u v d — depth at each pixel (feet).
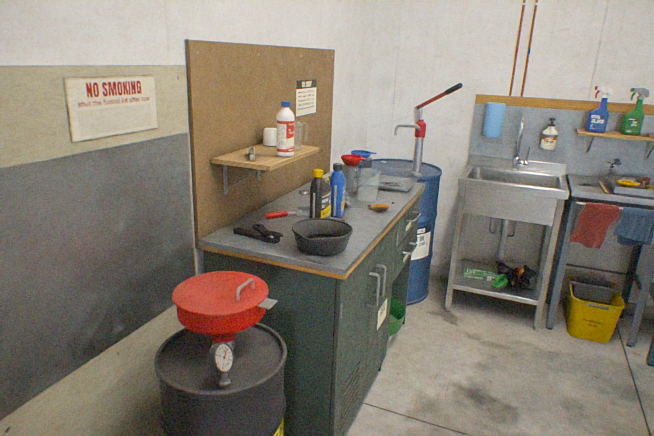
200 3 5.389
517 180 10.332
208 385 4.389
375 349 7.463
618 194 8.729
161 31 4.902
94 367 4.704
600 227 8.724
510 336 9.593
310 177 8.813
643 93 9.029
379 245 6.697
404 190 8.325
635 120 9.140
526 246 11.040
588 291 9.896
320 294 5.497
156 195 5.138
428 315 10.266
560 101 9.918
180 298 4.543
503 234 10.962
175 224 5.502
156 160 5.057
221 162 5.841
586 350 9.217
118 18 4.383
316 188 6.230
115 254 4.726
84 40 4.092
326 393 5.858
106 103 4.337
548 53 9.824
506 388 8.058
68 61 3.982
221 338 4.793
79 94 4.064
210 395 4.215
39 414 4.199
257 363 4.723
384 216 7.040
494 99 10.390
